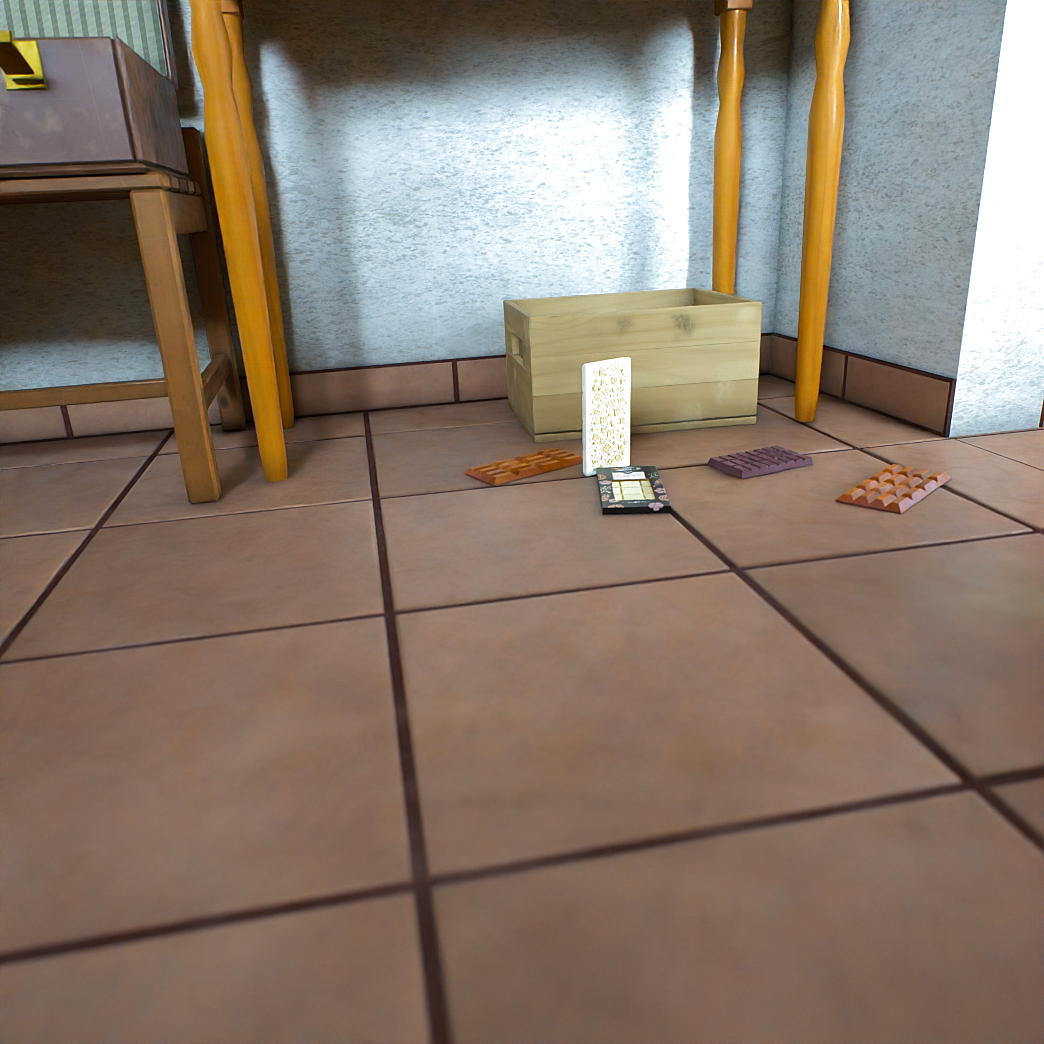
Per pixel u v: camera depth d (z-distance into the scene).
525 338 1.292
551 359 1.264
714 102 1.517
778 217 1.611
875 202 1.329
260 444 1.162
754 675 0.645
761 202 1.595
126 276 1.411
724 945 0.414
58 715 0.638
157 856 0.491
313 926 0.437
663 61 1.476
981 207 1.120
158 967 0.418
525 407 1.358
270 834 0.504
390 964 0.413
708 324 1.284
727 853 0.471
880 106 1.291
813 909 0.432
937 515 0.938
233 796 0.539
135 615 0.795
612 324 1.261
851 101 1.358
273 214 1.427
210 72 0.999
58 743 0.603
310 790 0.541
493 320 1.563
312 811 0.522
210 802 0.535
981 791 0.513
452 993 0.396
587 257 1.561
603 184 1.524
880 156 1.304
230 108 1.018
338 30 1.359
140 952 0.427
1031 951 0.402
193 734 0.606
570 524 0.966
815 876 0.452
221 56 0.996
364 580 0.846
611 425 1.128
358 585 0.835
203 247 1.364
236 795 0.540
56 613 0.808
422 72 1.404
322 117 1.395
